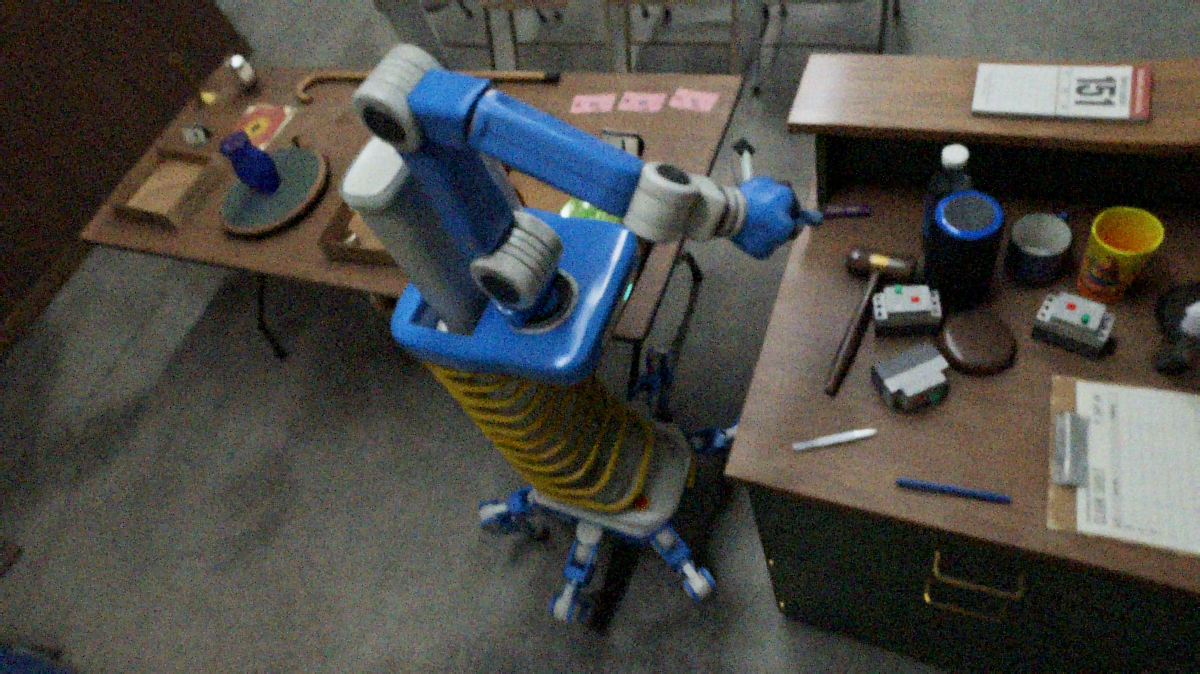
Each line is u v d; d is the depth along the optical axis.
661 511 1.738
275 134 2.218
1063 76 1.067
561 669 1.894
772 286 2.344
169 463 2.638
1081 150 1.029
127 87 3.542
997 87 1.089
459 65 3.486
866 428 1.085
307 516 2.356
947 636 1.391
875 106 1.148
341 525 2.304
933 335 1.135
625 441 1.874
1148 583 0.897
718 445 1.832
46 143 3.263
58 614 2.416
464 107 0.850
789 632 1.796
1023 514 0.965
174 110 3.783
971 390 1.073
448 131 0.882
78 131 3.374
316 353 2.731
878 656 1.716
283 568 2.277
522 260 1.103
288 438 2.549
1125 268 1.011
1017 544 0.948
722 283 2.402
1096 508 0.939
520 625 1.983
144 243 2.110
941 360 1.062
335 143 2.113
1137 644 1.081
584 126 1.859
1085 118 1.024
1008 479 0.993
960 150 1.053
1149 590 0.915
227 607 2.257
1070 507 0.950
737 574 1.902
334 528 2.305
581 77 1.968
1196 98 0.999
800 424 1.115
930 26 2.778
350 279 1.790
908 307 1.097
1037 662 1.328
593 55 3.245
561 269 1.270
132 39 3.522
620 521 1.759
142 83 3.605
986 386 1.070
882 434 1.074
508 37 3.500
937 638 1.426
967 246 1.019
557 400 1.615
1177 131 0.979
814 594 1.473
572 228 1.317
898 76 1.169
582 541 1.785
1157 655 1.088
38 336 3.264
